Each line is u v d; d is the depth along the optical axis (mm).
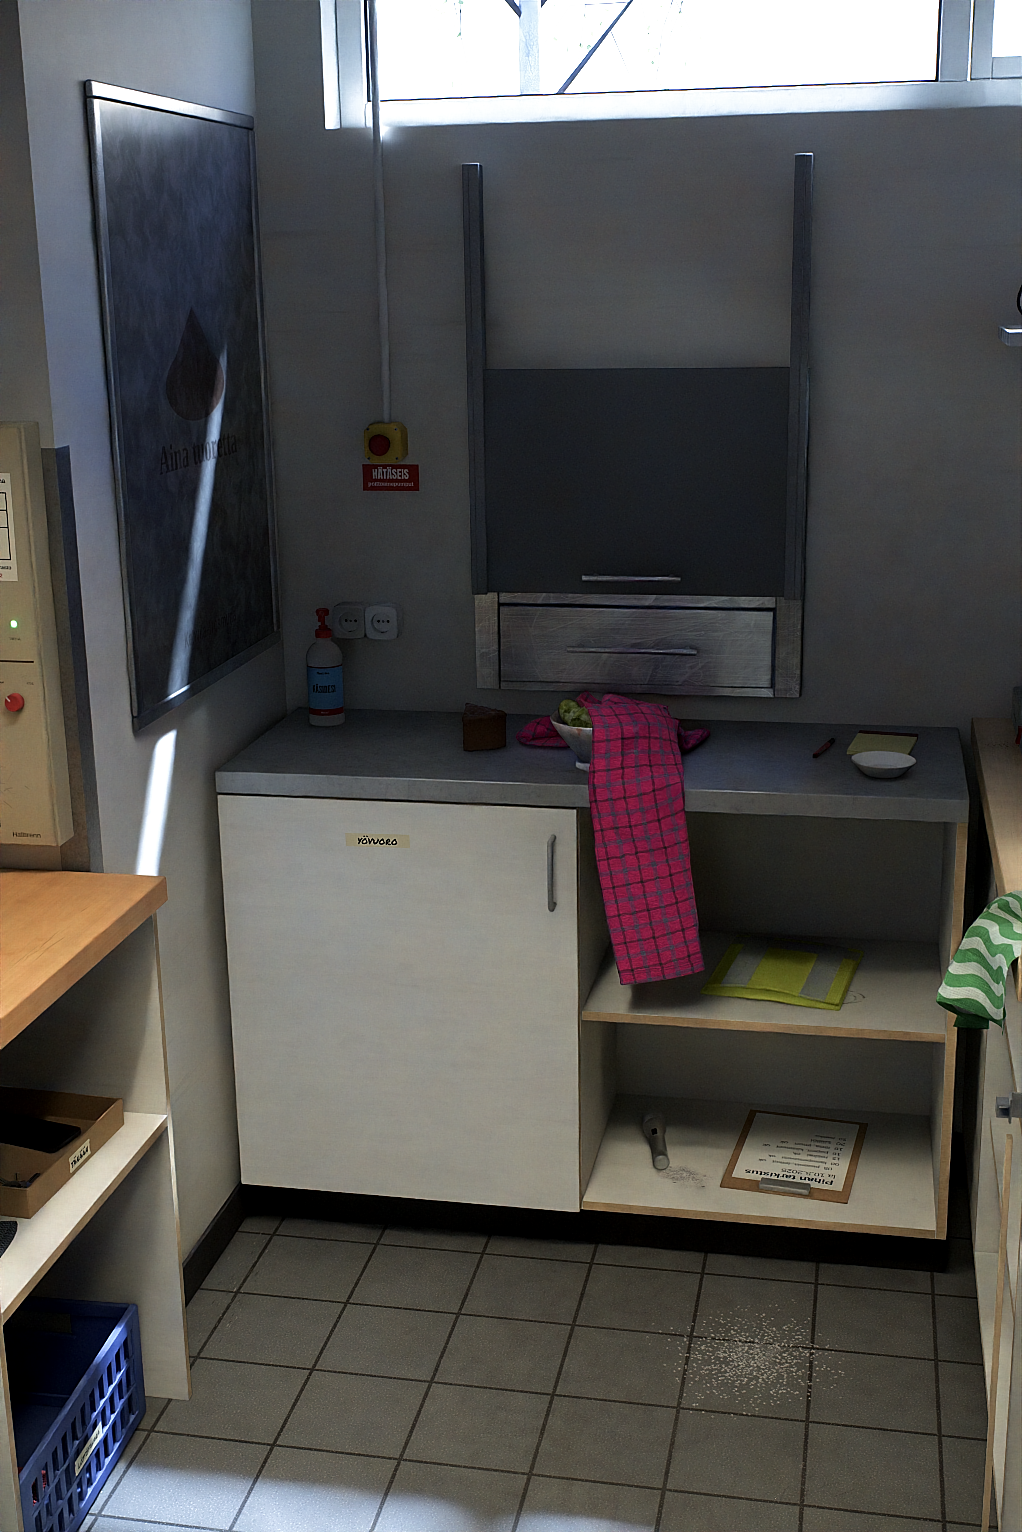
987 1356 2765
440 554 3454
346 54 3329
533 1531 2576
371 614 3465
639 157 3190
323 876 3156
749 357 3244
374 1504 2638
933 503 3248
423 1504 2636
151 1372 2888
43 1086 2784
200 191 3028
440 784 3065
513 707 3506
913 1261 3217
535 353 3317
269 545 3440
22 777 2620
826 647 3355
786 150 3139
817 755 3146
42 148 2471
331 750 3260
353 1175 3304
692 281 3228
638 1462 2720
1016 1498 2351
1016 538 3236
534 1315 3106
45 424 2535
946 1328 3046
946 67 3136
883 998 3190
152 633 2895
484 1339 3039
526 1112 3200
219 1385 2927
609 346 3287
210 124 3062
